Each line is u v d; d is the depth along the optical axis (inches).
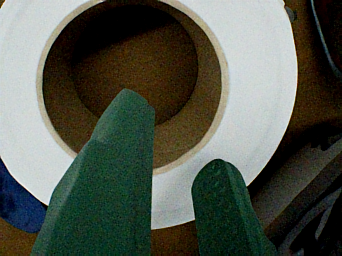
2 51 3.49
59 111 4.68
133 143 2.04
